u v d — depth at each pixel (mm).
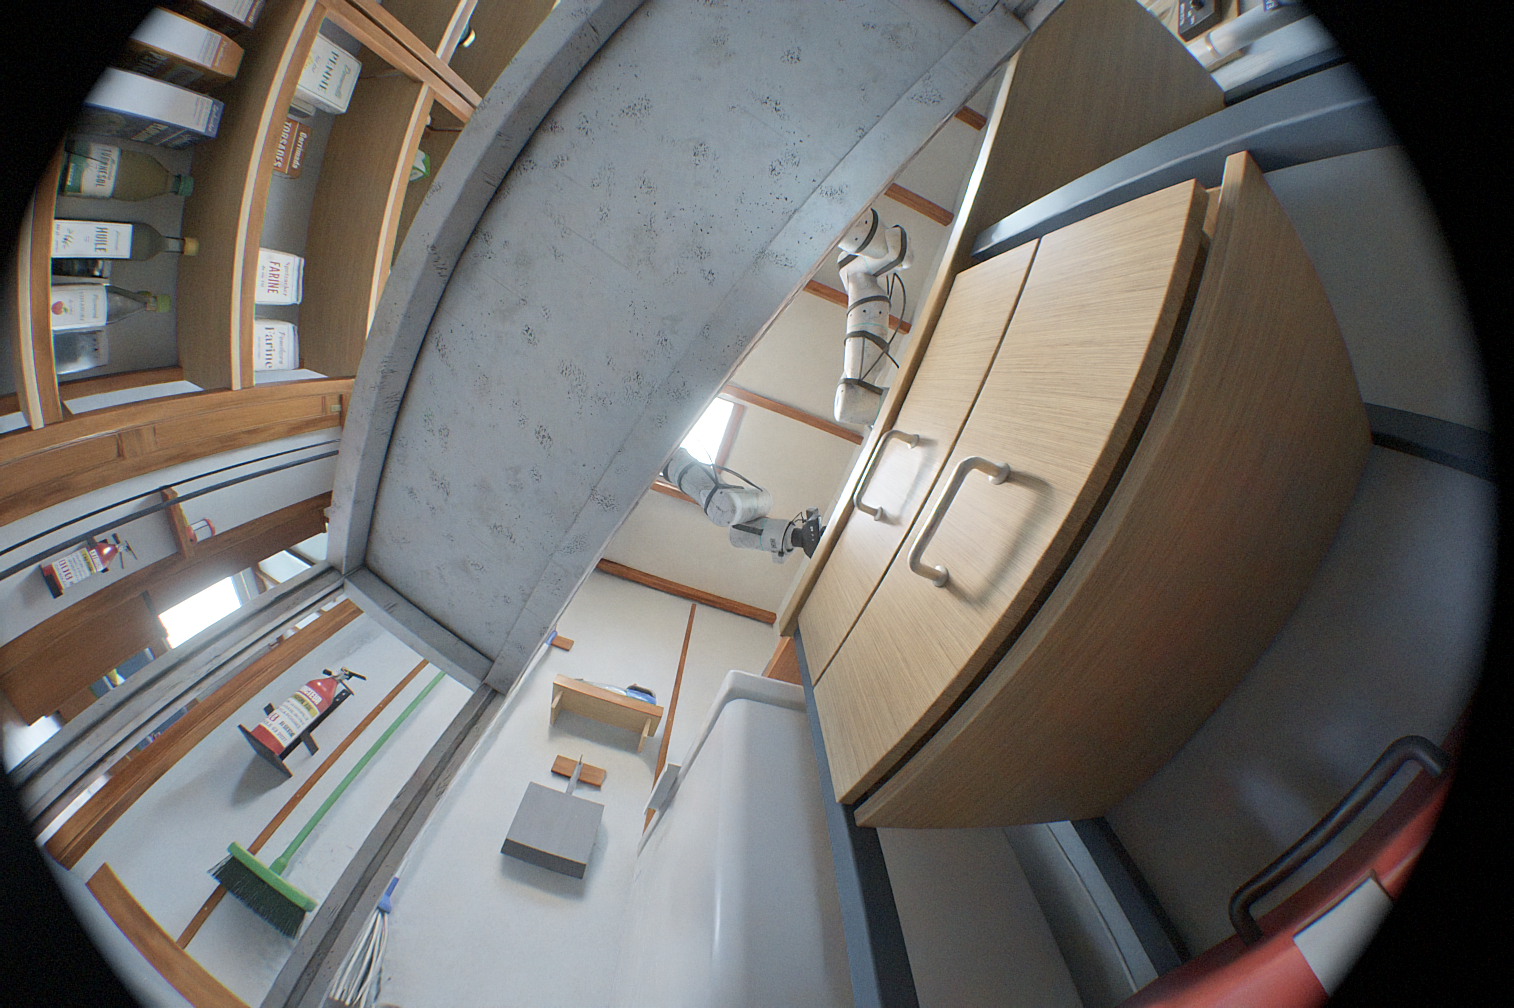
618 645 1629
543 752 1039
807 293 1558
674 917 346
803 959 216
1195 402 121
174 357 319
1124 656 186
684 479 962
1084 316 178
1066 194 204
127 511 530
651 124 212
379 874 176
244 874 294
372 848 188
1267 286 89
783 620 581
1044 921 252
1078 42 208
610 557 2121
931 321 392
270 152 236
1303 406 108
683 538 2056
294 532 1508
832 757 316
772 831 334
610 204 238
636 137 217
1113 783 264
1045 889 328
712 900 272
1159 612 172
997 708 201
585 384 294
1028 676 190
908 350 428
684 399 261
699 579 2156
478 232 243
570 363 287
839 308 1577
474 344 281
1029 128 282
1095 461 159
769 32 177
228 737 522
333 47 224
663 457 278
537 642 357
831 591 464
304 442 1398
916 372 417
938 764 225
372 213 504
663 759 1176
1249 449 126
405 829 219
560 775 992
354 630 1076
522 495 335
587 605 1799
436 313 269
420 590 388
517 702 1165
